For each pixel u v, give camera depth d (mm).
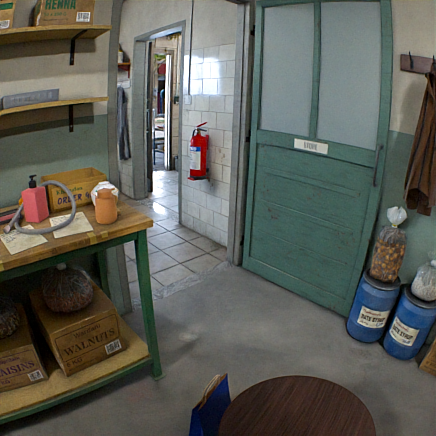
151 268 2501
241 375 1511
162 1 2749
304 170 1953
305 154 1917
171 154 5540
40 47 1092
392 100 1509
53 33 1004
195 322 1914
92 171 1432
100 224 1091
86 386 1166
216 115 2599
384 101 1443
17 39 937
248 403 867
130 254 2697
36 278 1436
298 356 1641
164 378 1461
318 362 1586
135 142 3783
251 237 2429
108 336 1306
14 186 1234
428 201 1357
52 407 1144
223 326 1890
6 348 976
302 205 2029
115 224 1097
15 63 1036
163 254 2732
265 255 2369
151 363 1439
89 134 1443
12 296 1346
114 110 1493
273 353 1670
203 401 1065
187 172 3078
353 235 1808
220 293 2227
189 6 2485
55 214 1163
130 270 2450
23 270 859
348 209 1794
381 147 1526
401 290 1726
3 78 1021
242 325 1904
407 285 1689
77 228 1042
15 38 911
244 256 2517
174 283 2319
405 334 1462
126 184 4166
